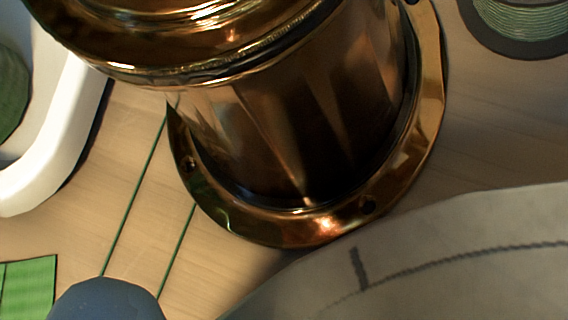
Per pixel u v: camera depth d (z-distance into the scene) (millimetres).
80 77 268
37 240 275
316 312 169
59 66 296
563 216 160
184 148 264
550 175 230
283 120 197
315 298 170
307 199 241
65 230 273
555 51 240
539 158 232
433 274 164
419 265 165
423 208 170
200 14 150
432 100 245
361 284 168
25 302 266
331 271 171
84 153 281
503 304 158
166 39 153
